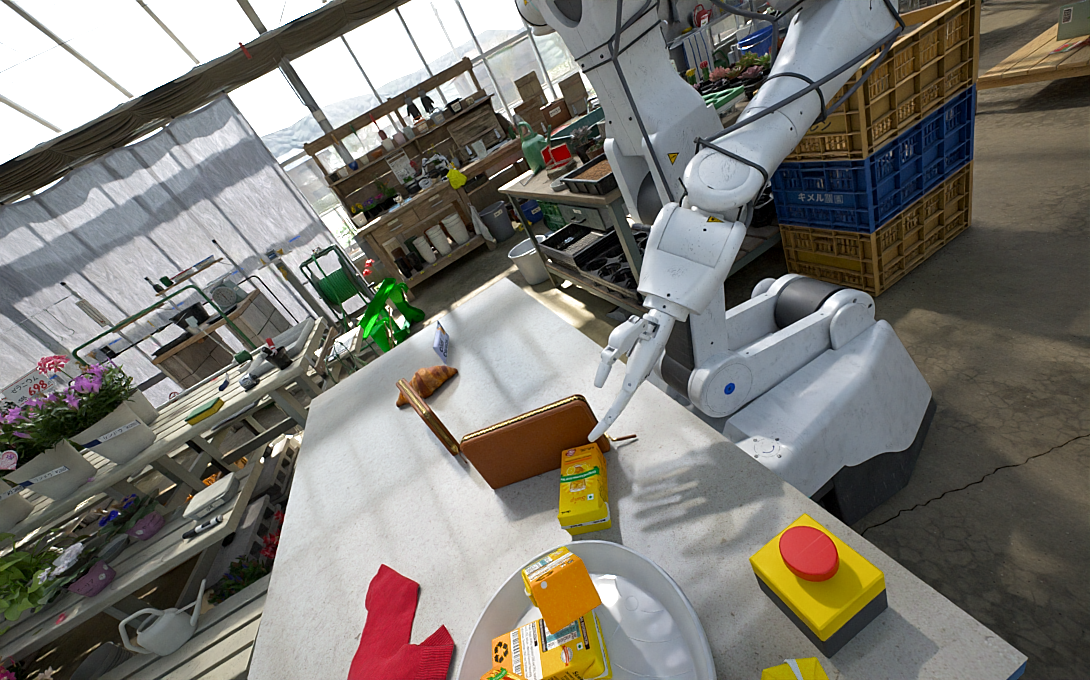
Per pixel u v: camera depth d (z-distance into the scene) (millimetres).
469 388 932
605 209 1661
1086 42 1965
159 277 3828
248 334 3336
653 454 576
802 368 1006
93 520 3351
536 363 890
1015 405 1092
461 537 611
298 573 705
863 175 1380
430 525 657
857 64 530
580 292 2713
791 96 493
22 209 3365
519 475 636
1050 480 943
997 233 1567
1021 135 1965
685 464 542
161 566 1311
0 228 3359
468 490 681
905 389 1012
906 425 1005
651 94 720
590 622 403
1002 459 1013
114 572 1382
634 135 772
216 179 3765
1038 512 910
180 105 3478
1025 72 2017
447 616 522
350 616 588
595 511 501
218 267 3964
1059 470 949
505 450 609
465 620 507
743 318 1135
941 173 1502
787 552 343
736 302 1929
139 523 1447
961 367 1232
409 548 639
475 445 603
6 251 3415
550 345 923
